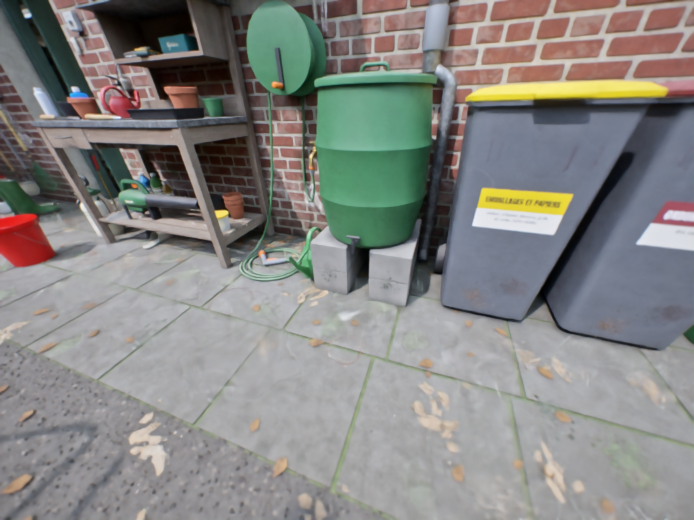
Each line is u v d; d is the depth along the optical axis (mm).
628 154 827
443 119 1215
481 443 766
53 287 1484
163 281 1517
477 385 927
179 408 871
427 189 1487
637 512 632
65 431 818
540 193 844
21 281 1542
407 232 1211
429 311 1257
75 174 1697
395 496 666
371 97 860
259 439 785
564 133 742
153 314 1274
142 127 1253
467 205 944
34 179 2772
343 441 777
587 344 1070
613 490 668
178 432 809
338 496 667
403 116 897
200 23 1234
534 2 989
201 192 1353
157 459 745
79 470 728
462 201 946
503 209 910
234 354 1058
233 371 990
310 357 1039
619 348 1050
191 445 777
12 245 1595
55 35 2318
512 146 800
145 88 1777
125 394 922
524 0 995
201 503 663
